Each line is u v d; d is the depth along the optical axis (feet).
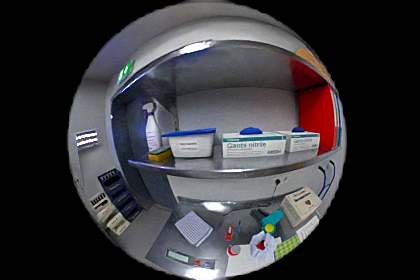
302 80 0.459
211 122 1.405
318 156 0.349
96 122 1.760
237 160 0.698
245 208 1.498
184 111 1.451
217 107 1.330
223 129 1.392
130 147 3.156
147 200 3.511
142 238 1.346
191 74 0.743
